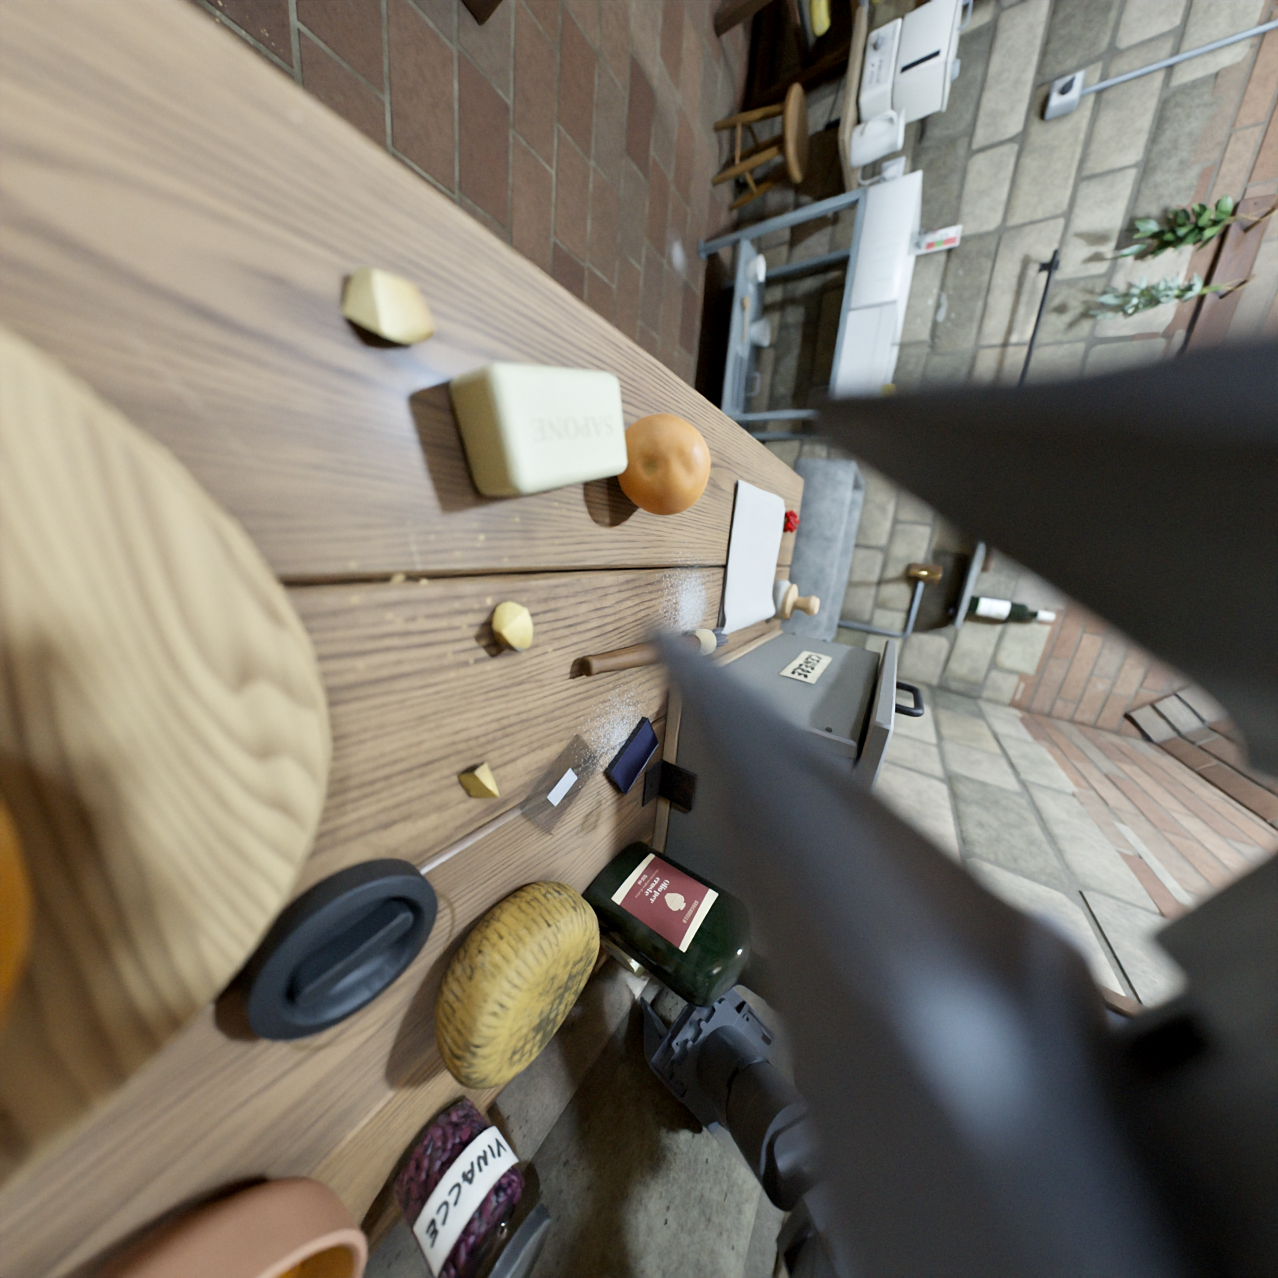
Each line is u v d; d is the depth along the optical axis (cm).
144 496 8.5
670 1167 29.0
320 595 14.0
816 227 152.8
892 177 133.3
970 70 115.6
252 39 49.3
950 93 119.8
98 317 8.4
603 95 98.6
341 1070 18.6
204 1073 13.6
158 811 9.9
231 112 9.1
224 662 10.5
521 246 92.1
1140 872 64.7
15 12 6.5
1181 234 94.7
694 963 30.0
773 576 61.9
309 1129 17.7
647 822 45.0
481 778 21.3
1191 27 89.1
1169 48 92.2
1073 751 112.9
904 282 138.3
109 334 8.6
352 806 16.7
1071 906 57.0
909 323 142.4
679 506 25.1
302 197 10.7
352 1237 14.5
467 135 75.4
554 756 28.2
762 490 50.3
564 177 96.1
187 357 9.7
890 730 29.0
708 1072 29.0
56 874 8.5
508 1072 21.9
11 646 7.4
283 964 13.8
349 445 13.6
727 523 44.2
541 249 96.8
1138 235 98.3
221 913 11.5
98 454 7.8
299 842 13.1
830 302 156.5
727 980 29.6
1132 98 98.0
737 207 161.2
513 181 85.9
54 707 8.0
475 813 23.0
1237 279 94.1
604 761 34.1
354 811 16.8
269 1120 15.9
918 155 128.9
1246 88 86.8
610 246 115.1
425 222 13.5
